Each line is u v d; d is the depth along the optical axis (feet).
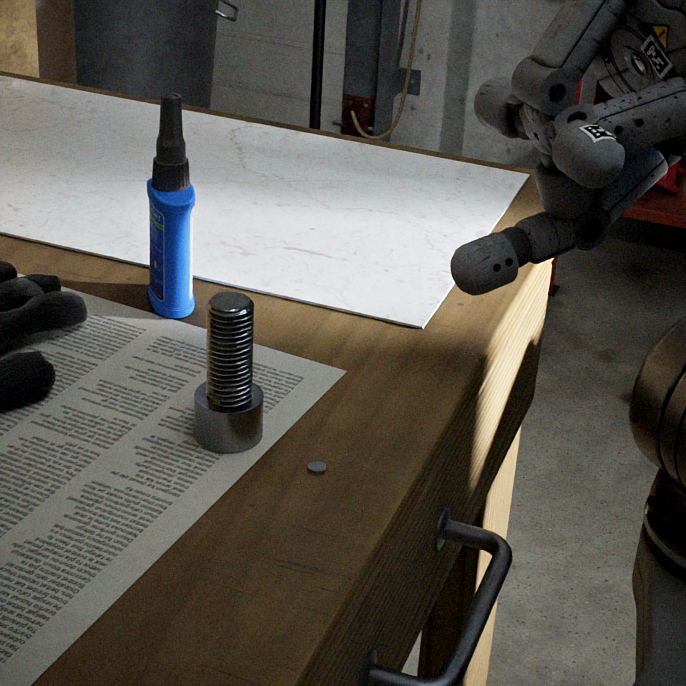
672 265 9.660
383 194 2.717
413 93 10.814
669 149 2.021
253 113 11.226
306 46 10.794
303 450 1.875
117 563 1.627
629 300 9.106
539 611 6.154
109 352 2.085
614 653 5.930
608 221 2.025
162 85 9.326
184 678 1.461
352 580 1.632
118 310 2.211
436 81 10.714
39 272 2.320
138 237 2.460
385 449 1.890
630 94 1.854
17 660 1.468
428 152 2.966
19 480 1.768
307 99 10.989
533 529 6.714
